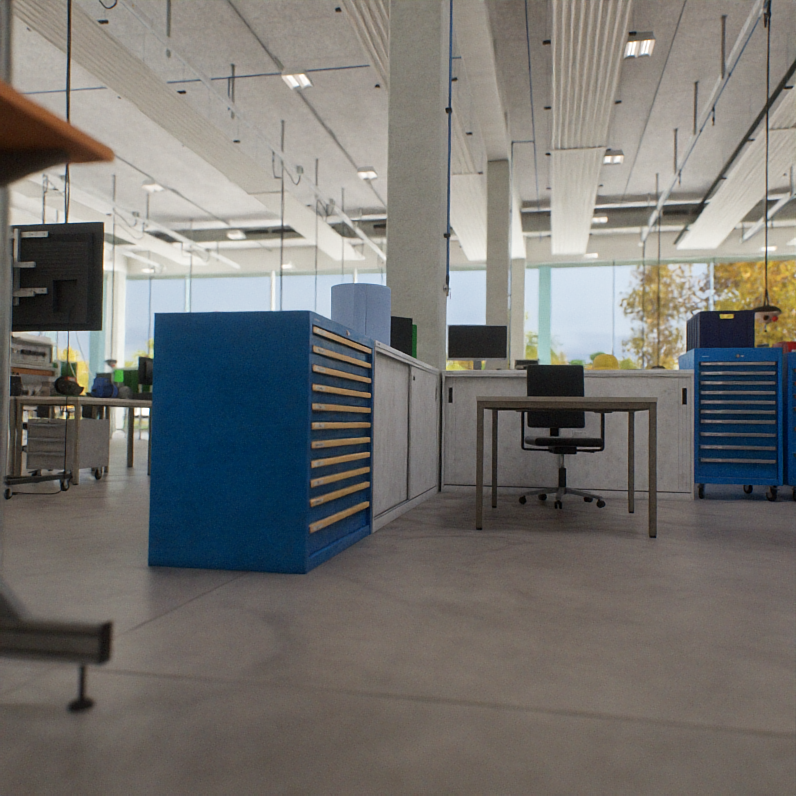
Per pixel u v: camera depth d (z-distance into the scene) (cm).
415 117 598.3
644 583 267.4
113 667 171.2
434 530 387.8
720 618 221.4
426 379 536.5
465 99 1391.2
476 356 612.2
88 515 432.3
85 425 646.7
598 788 117.7
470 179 1558.1
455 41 1126.5
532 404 388.0
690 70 1273.6
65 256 554.8
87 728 138.0
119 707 147.9
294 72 1133.1
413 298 593.9
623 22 953.7
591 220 1870.1
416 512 462.6
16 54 1253.6
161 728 138.1
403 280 596.1
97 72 1138.5
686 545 352.7
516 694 156.9
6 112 126.7
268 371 279.5
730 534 390.6
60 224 562.9
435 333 589.3
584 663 177.7
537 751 130.2
